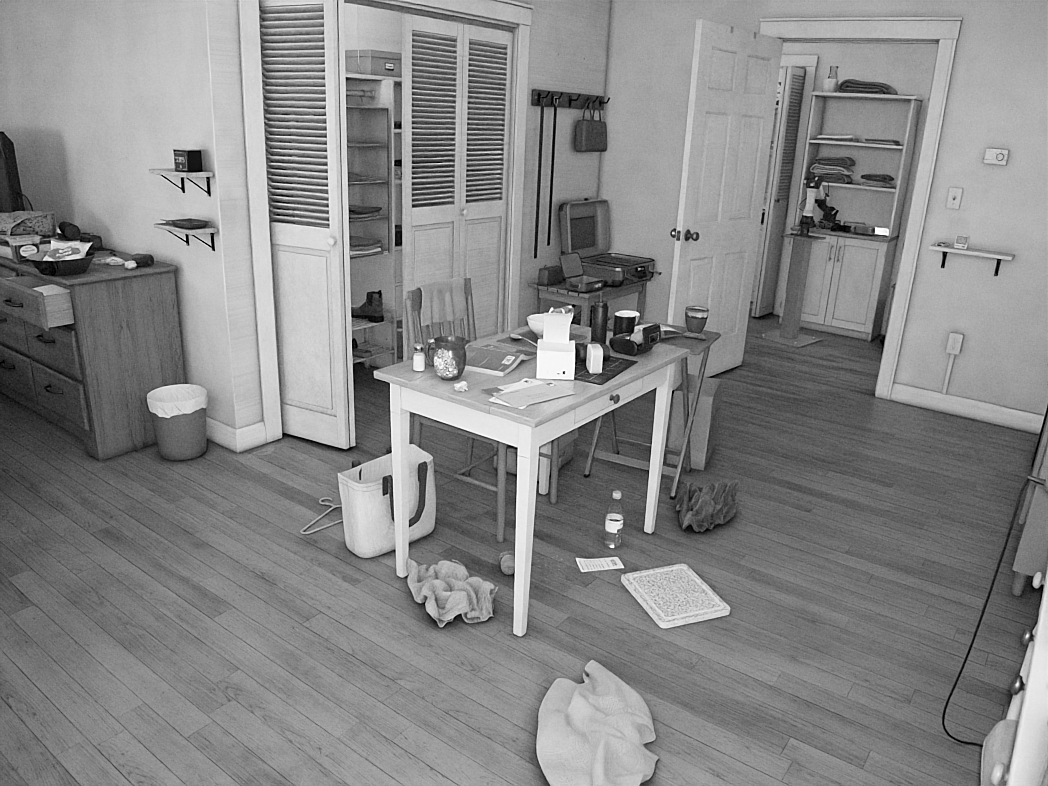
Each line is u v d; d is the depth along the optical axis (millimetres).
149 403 3375
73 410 3410
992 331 4283
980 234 4202
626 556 2869
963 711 2132
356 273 4768
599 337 2699
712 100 4172
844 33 4337
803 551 2951
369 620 2435
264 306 3498
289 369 3654
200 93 3114
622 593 2640
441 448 3727
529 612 2516
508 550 2874
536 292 5075
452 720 2042
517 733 2008
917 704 2157
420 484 2809
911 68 5668
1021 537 2865
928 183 4278
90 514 2965
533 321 2889
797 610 2581
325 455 3591
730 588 2693
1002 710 2137
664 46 5008
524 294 5128
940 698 2182
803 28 4461
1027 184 4008
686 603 2563
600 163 5497
